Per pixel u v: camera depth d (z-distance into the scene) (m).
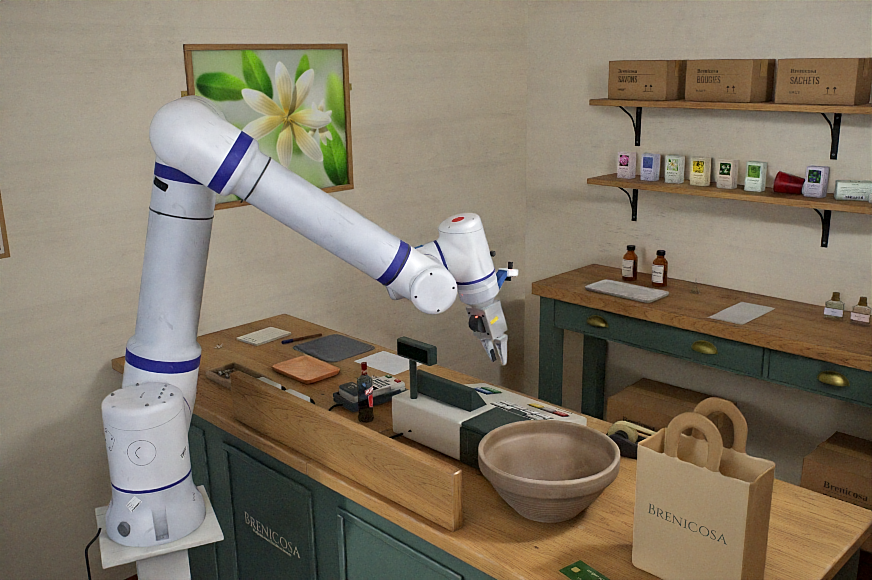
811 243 3.092
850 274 3.015
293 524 2.119
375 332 3.467
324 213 1.643
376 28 3.193
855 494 2.779
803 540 1.581
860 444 2.975
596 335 3.356
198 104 1.573
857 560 1.689
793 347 2.753
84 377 2.616
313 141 3.070
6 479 2.499
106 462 2.719
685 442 1.490
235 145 1.573
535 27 3.777
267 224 2.999
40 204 2.431
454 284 1.721
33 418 2.525
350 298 3.338
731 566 1.364
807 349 2.721
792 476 3.327
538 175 3.932
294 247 3.100
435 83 3.462
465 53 3.555
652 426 3.302
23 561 2.580
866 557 3.097
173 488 1.679
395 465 1.717
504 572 1.516
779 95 2.874
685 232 3.449
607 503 1.726
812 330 2.834
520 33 3.780
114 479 1.665
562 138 3.793
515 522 1.662
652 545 1.471
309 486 2.028
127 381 1.798
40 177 2.418
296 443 1.974
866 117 2.874
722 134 3.253
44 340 2.508
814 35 2.941
